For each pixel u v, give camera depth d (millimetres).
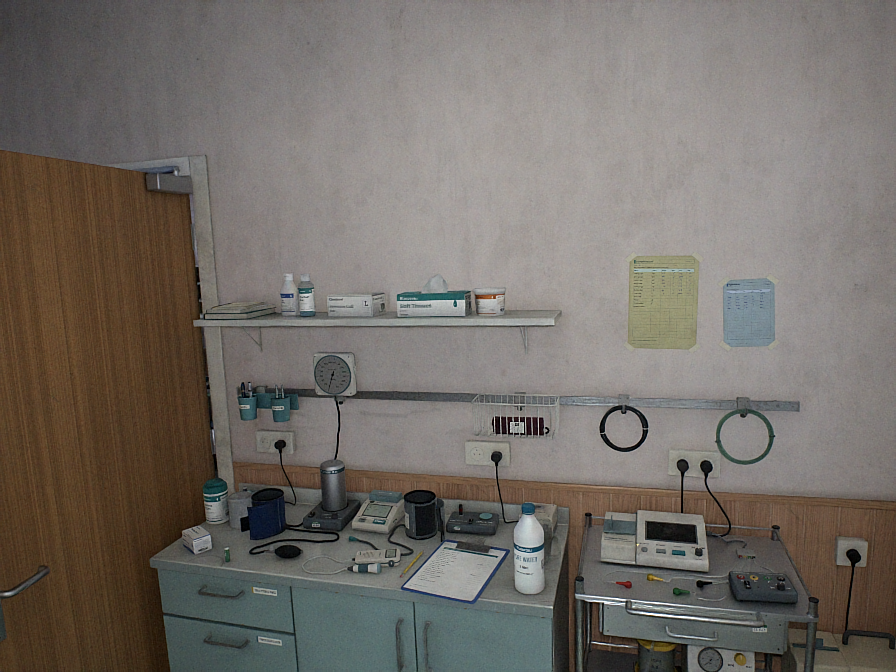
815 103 1790
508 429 2006
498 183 2067
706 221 1915
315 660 1914
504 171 2056
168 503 2221
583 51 1938
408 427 2279
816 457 1926
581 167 1990
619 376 2053
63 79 2464
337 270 2265
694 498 2033
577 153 1987
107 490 1922
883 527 1894
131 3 2334
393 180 2161
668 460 2019
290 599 1906
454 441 2239
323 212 2247
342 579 1840
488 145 2058
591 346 2063
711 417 1994
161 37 2321
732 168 1874
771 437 1954
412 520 2070
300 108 2214
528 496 2186
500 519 2201
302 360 2355
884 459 1875
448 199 2119
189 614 2022
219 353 2432
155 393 2161
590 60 1937
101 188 1912
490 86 2029
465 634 1763
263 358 2399
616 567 1807
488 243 2105
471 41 2024
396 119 2127
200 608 2006
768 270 1888
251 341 2403
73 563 1779
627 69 1912
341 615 1864
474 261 2126
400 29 2079
